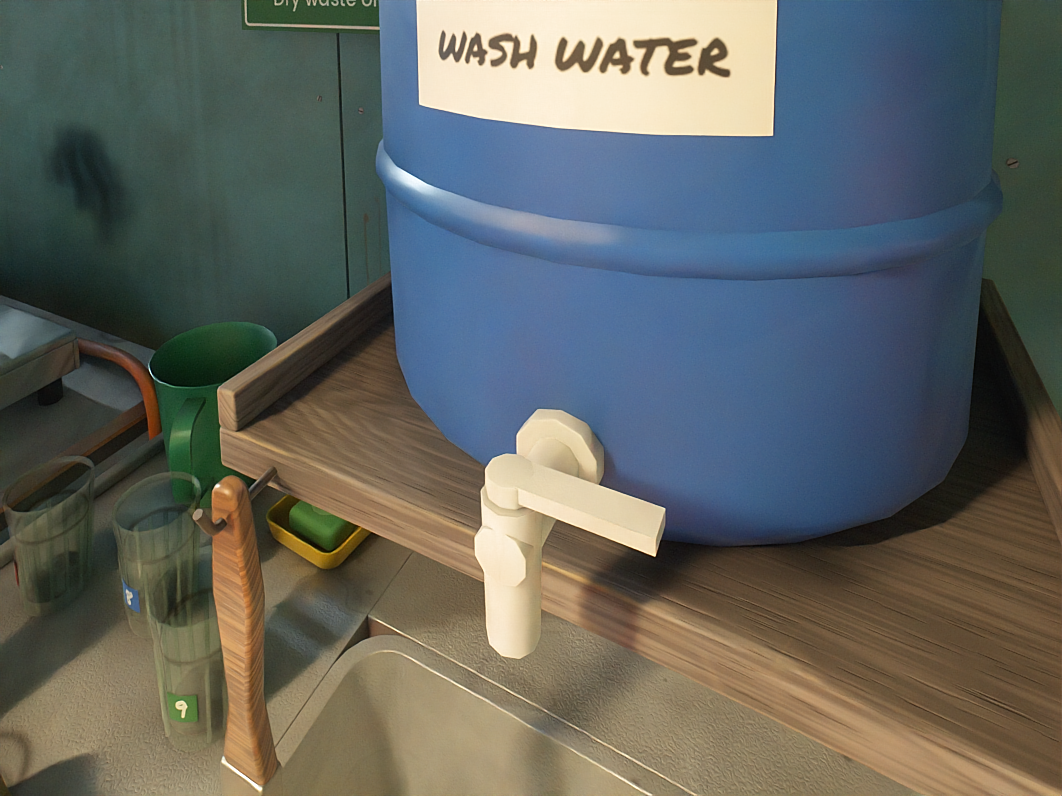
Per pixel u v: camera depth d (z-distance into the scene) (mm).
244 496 292
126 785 422
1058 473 270
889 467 248
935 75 234
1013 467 301
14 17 970
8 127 1007
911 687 213
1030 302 458
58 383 753
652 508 199
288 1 707
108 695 472
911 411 249
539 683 471
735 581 246
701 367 235
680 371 237
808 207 227
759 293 229
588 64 233
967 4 240
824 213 227
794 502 241
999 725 203
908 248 232
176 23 815
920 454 255
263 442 322
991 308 394
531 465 216
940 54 235
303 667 484
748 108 222
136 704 465
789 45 220
